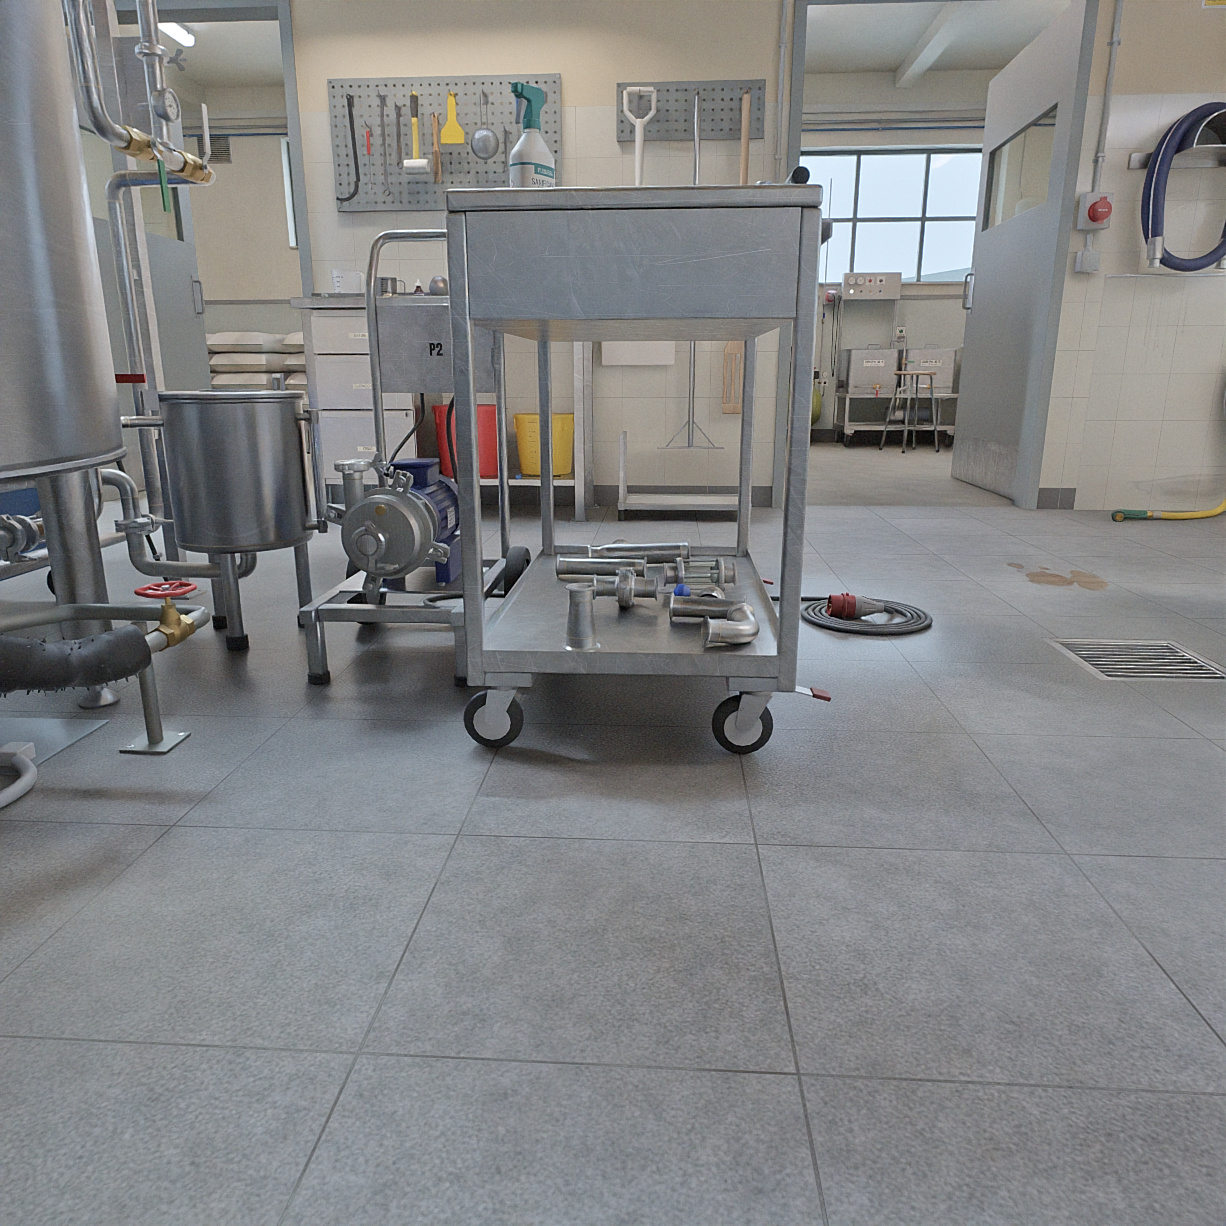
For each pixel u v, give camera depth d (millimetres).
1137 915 1017
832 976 915
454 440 3722
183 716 1615
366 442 3659
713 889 1070
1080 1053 810
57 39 1226
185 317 5158
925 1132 726
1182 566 2855
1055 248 3768
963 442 5079
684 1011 865
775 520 3768
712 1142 717
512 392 4076
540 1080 781
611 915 1019
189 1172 691
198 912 1026
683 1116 742
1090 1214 655
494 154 3750
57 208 1192
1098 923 1002
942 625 2190
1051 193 3817
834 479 5231
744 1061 802
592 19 3662
